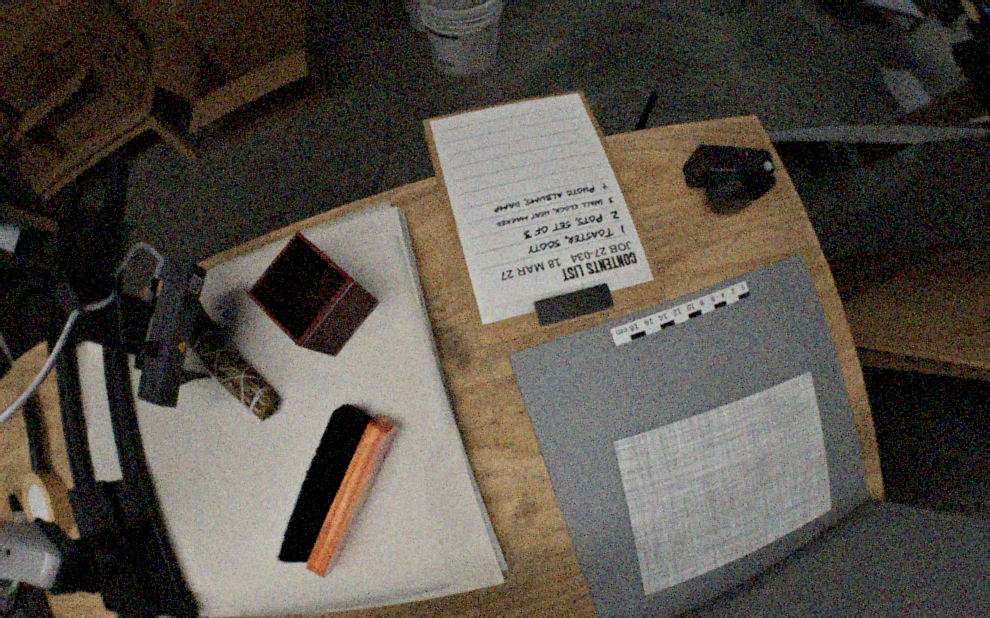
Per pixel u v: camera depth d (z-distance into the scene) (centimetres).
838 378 49.6
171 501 42.3
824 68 167.7
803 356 50.1
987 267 62.8
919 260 95.0
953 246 92.8
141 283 138.0
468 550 43.0
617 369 49.4
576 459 47.4
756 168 48.5
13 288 17.9
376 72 156.3
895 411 95.6
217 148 149.5
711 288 51.5
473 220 52.5
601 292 50.3
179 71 112.3
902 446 73.9
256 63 151.4
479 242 52.0
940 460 57.1
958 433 60.6
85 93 88.0
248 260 48.6
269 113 144.2
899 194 117.6
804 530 45.5
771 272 52.2
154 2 99.1
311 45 138.6
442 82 155.3
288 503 43.3
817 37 173.1
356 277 48.3
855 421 49.0
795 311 51.2
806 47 170.1
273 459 44.2
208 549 41.4
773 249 53.5
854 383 50.1
